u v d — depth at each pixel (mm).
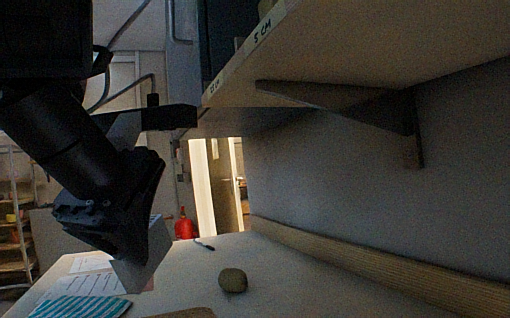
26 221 2190
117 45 2740
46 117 162
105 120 286
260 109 509
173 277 536
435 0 137
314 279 475
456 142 305
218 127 677
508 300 236
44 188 2544
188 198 2316
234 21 449
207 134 786
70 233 231
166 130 276
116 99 2857
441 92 314
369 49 213
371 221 454
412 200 374
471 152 289
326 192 566
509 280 250
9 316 354
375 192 441
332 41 195
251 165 930
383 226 429
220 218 2792
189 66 505
